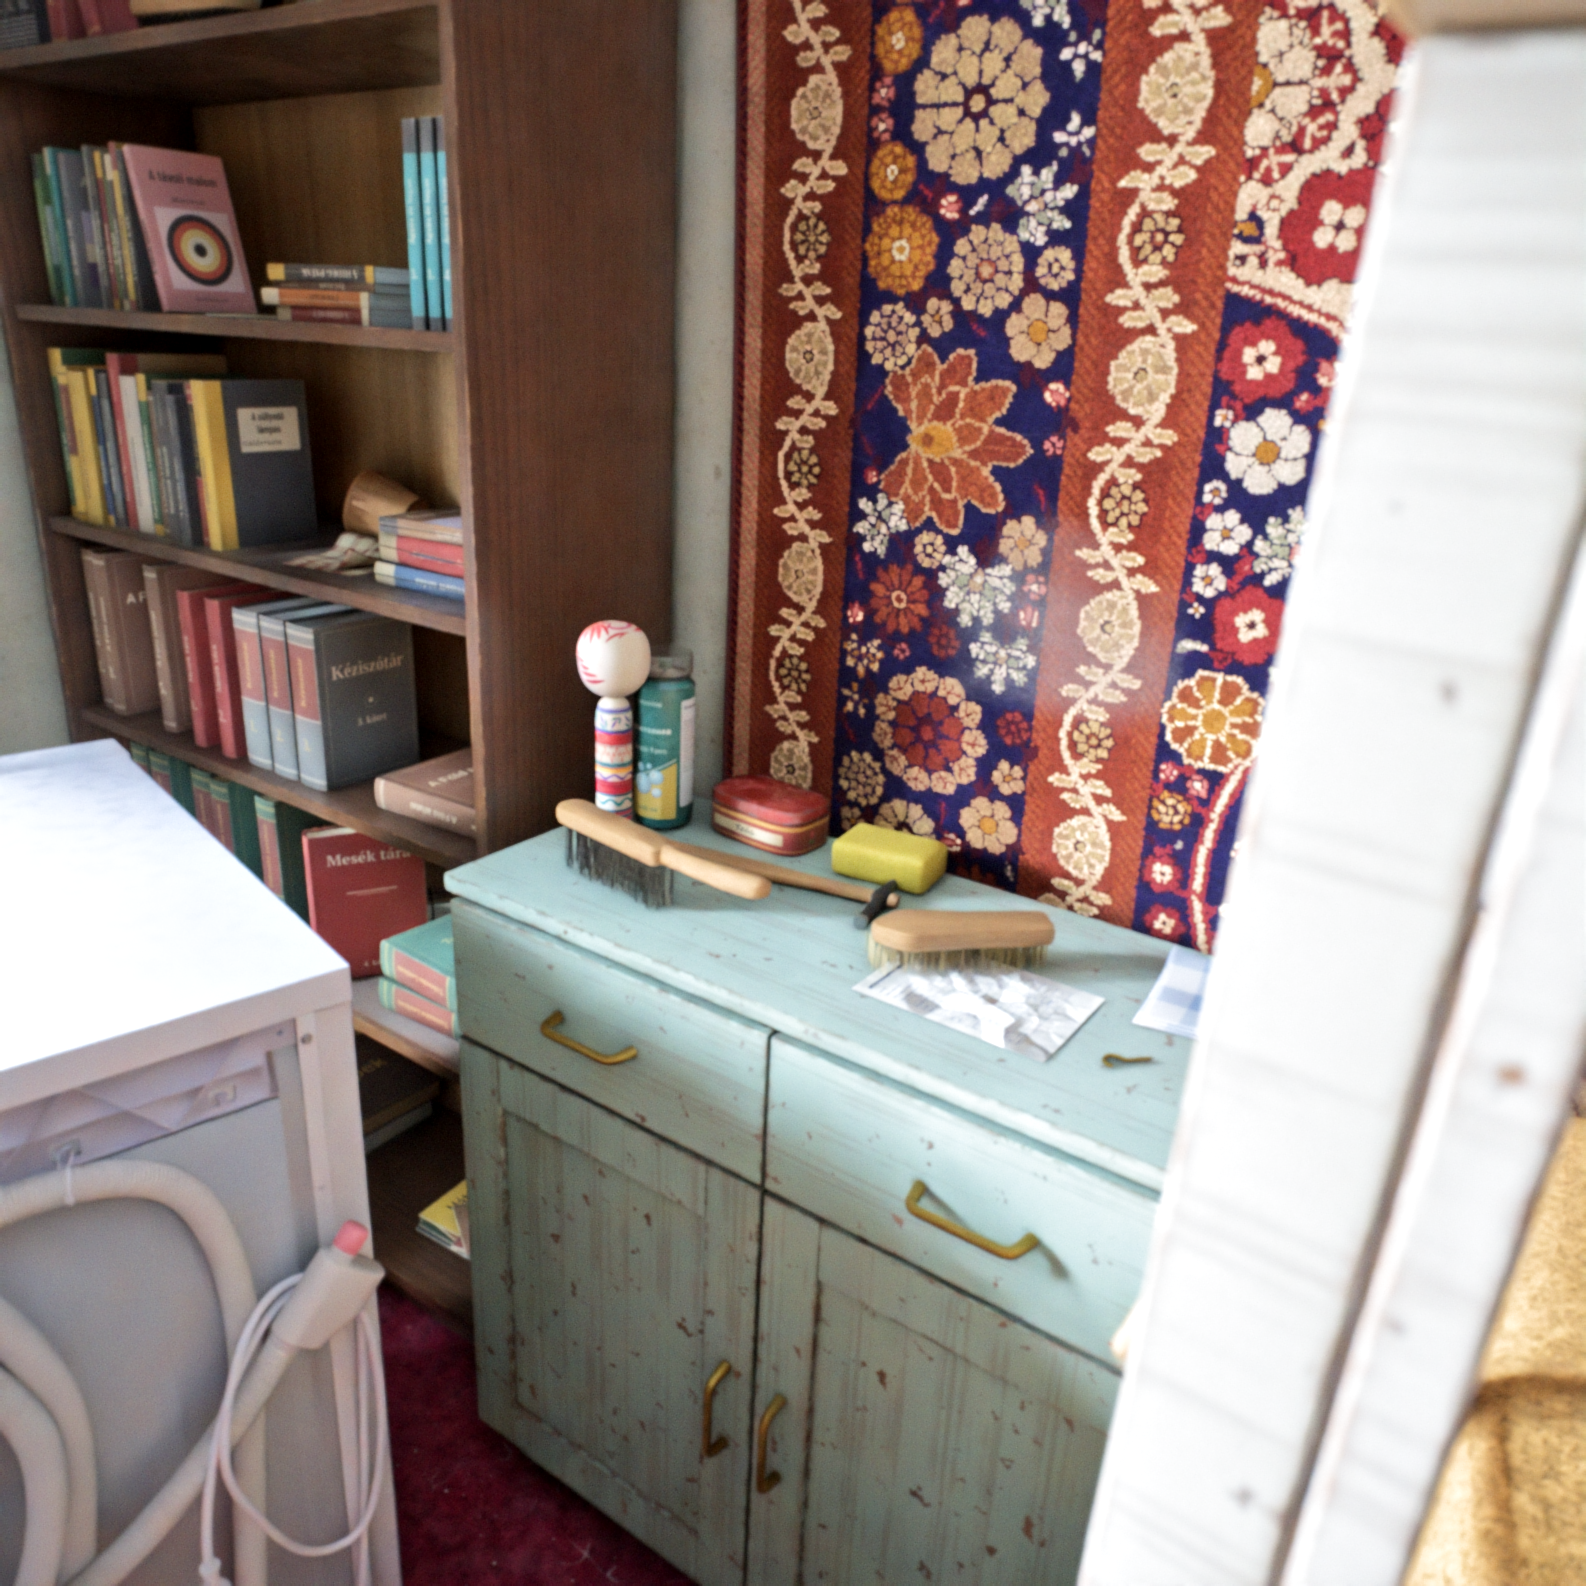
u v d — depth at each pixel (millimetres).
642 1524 1328
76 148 1660
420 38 1231
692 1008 1072
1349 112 959
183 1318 909
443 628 1306
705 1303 1167
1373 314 210
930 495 1253
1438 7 184
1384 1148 247
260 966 904
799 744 1438
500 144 1138
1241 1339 277
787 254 1282
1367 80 947
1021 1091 931
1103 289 1098
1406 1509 238
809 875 1243
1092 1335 913
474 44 1091
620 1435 1319
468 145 1111
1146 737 1184
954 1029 1009
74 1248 838
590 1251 1263
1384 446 214
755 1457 1184
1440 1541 641
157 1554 955
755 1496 1200
